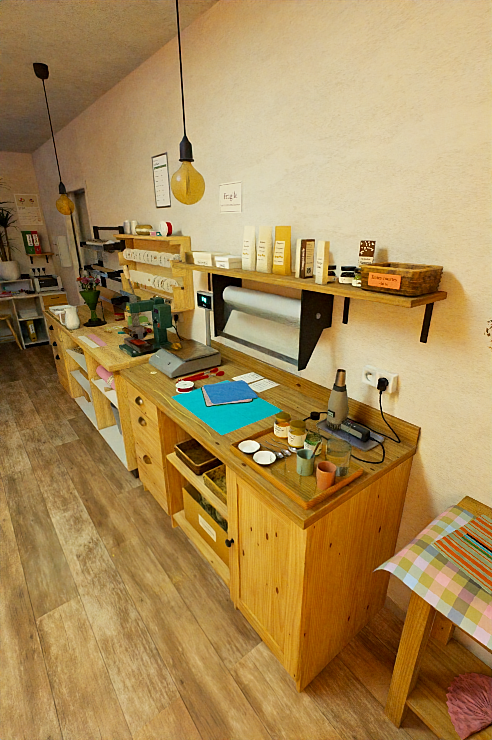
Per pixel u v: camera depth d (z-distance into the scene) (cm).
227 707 138.0
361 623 161.8
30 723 134.1
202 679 146.6
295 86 145.9
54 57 222.7
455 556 105.0
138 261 289.0
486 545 108.5
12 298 508.4
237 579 157.9
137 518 227.1
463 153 106.0
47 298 535.7
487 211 104.7
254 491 128.7
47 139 435.9
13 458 286.6
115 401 248.2
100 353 243.0
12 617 170.4
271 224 174.7
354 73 125.8
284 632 137.3
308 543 112.3
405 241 125.5
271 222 174.4
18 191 525.4
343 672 148.5
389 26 113.6
